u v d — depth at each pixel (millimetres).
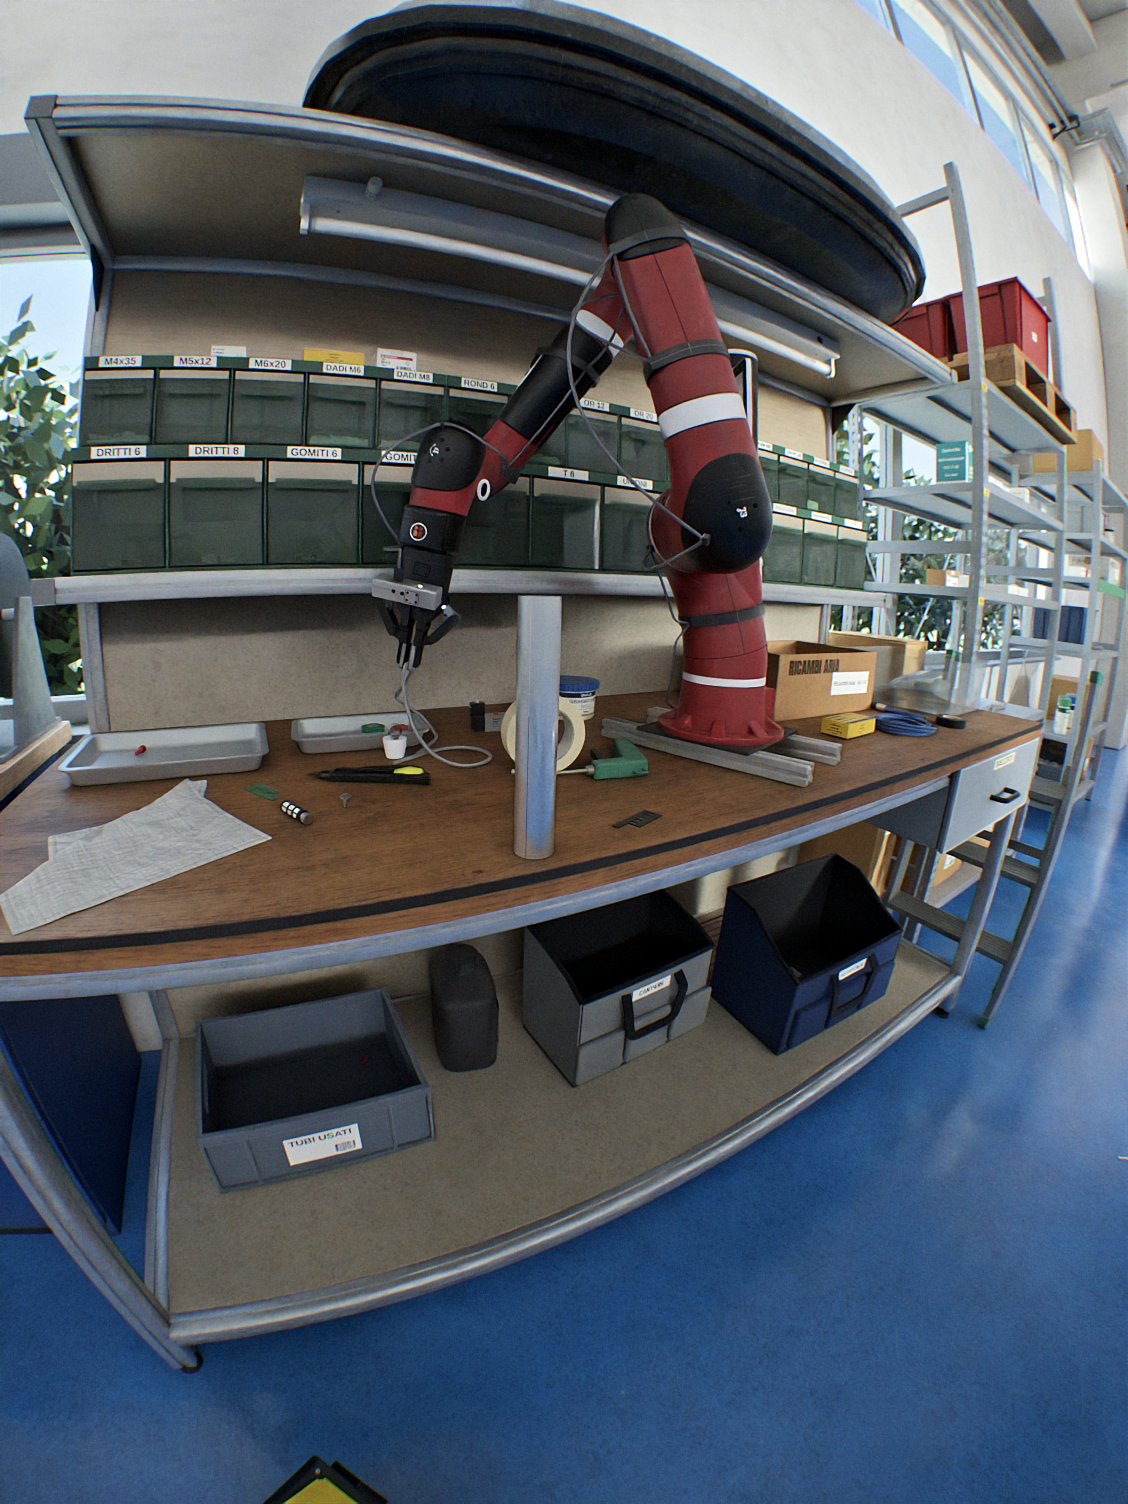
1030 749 1084
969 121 2070
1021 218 2431
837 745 828
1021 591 1725
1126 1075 873
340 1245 653
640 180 690
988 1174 767
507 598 1231
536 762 518
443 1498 343
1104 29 1935
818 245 792
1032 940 1535
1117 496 2330
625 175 681
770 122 613
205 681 998
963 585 1723
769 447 1323
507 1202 759
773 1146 972
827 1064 1025
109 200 604
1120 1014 1081
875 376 1312
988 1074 1035
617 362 1238
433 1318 636
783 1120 920
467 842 570
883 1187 814
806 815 679
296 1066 1018
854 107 1621
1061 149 2917
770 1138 994
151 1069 1102
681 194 714
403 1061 975
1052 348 1610
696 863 638
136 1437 333
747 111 593
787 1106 928
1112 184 2787
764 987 1119
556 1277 721
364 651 1121
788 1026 1054
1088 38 2055
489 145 623
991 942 1247
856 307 979
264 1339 553
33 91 646
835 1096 1082
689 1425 442
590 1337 606
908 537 6897
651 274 570
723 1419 443
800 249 817
